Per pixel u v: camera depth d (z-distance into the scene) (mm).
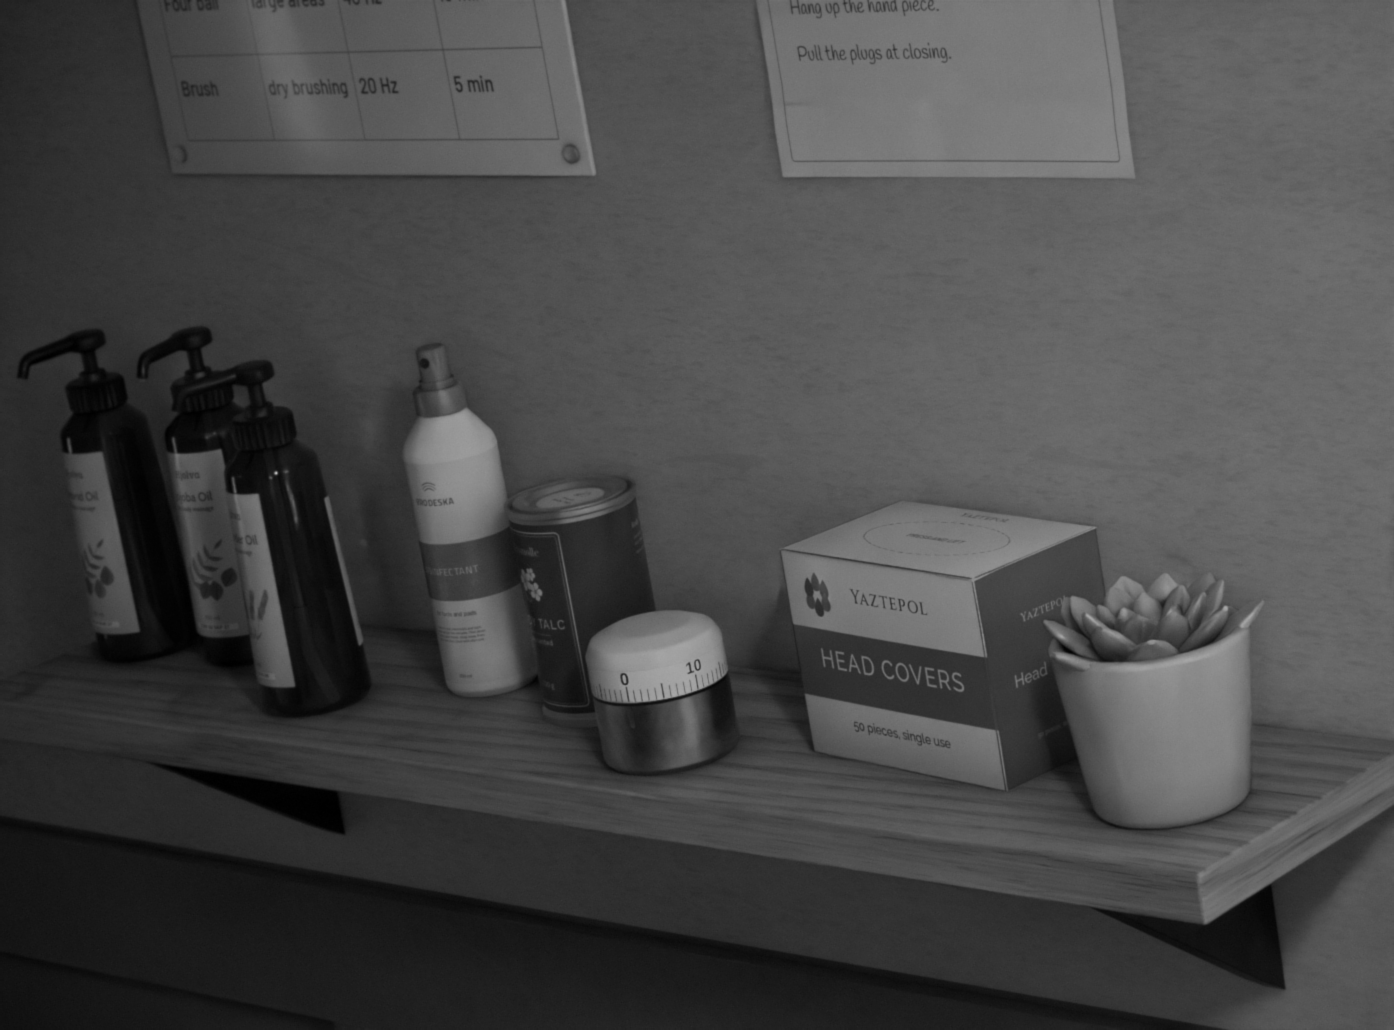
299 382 2080
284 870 2219
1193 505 1719
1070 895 1616
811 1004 1959
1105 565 1762
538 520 1846
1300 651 1706
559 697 1874
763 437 1874
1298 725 1719
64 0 2108
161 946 2301
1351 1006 1749
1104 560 1761
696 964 2005
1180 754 1606
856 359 1820
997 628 1681
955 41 1721
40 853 2351
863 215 1790
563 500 1870
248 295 2085
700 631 1785
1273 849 1606
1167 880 1580
